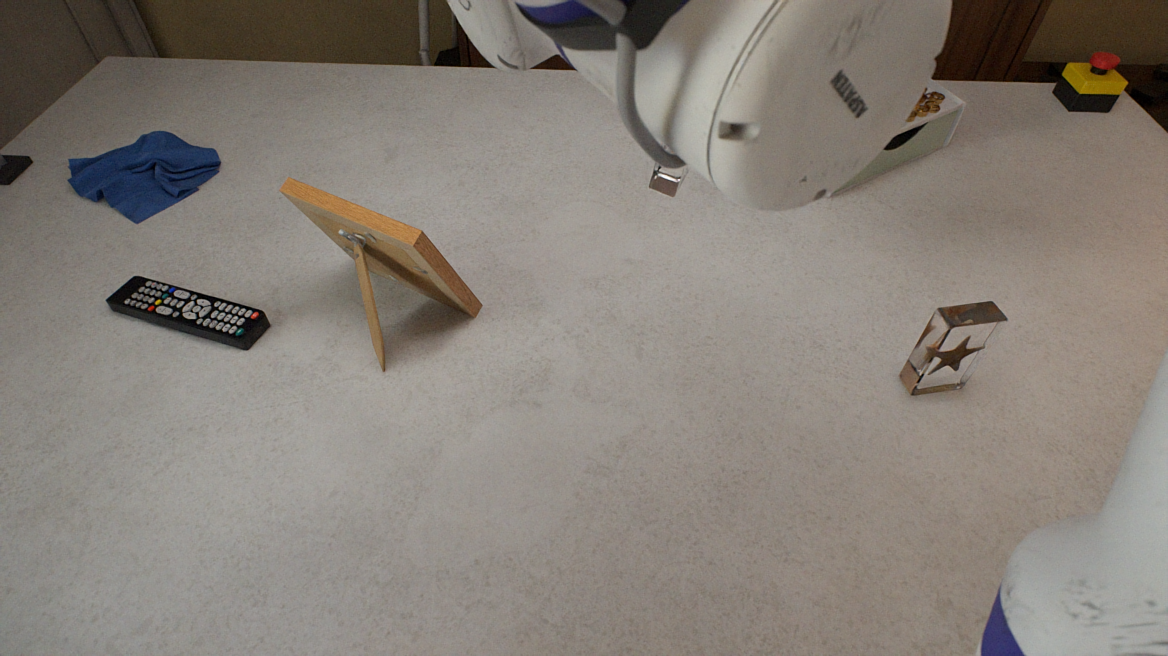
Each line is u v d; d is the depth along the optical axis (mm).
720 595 579
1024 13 1248
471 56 1351
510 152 1039
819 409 714
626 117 221
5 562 591
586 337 779
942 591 583
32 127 1069
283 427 690
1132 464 214
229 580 582
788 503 639
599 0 182
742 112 208
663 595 578
